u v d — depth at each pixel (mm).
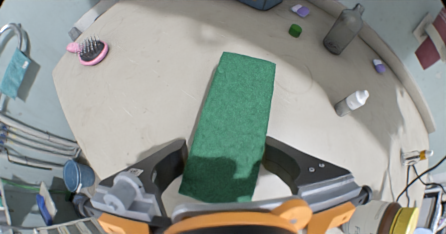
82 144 161
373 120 176
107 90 187
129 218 54
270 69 146
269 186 151
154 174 87
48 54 373
